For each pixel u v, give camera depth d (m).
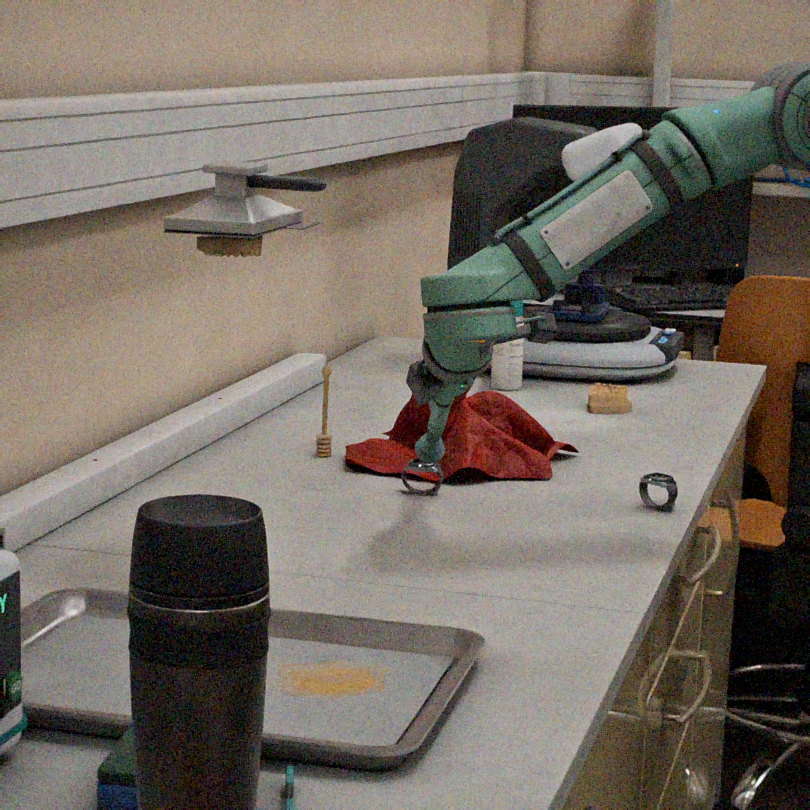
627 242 3.741
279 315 2.670
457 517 1.992
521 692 1.466
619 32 4.105
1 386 1.854
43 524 1.857
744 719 3.239
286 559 1.811
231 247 1.693
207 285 2.382
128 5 2.070
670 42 3.962
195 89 2.264
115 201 1.937
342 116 2.679
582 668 1.527
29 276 1.893
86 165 1.861
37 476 1.951
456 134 3.355
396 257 3.258
